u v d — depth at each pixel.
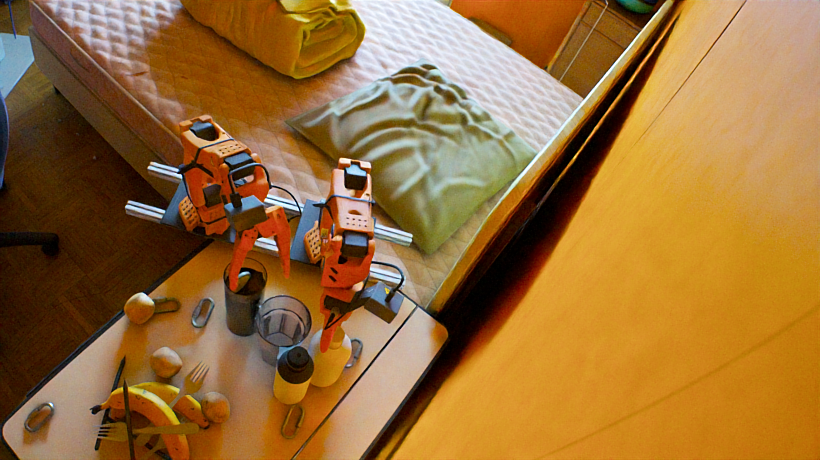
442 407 0.704
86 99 1.639
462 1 2.975
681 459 0.131
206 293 0.883
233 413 0.778
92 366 0.746
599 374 0.246
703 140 0.344
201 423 0.737
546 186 2.113
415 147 1.508
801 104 0.201
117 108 1.526
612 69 1.131
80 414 0.697
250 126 1.475
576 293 0.424
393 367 0.906
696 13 1.012
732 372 0.137
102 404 0.688
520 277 0.974
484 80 1.944
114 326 0.796
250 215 0.608
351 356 0.896
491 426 0.374
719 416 0.128
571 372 0.290
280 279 0.943
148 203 1.811
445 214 1.417
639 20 2.155
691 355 0.170
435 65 1.797
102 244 1.661
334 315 0.702
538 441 0.258
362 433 0.820
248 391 0.807
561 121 1.937
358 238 0.691
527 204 1.101
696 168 0.319
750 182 0.214
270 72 1.633
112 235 1.693
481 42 2.102
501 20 2.913
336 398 0.843
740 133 0.270
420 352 0.938
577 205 0.882
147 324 0.817
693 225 0.257
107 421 0.706
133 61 1.497
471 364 0.749
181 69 1.527
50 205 1.676
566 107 1.996
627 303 0.280
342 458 0.787
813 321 0.113
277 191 1.366
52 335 1.428
